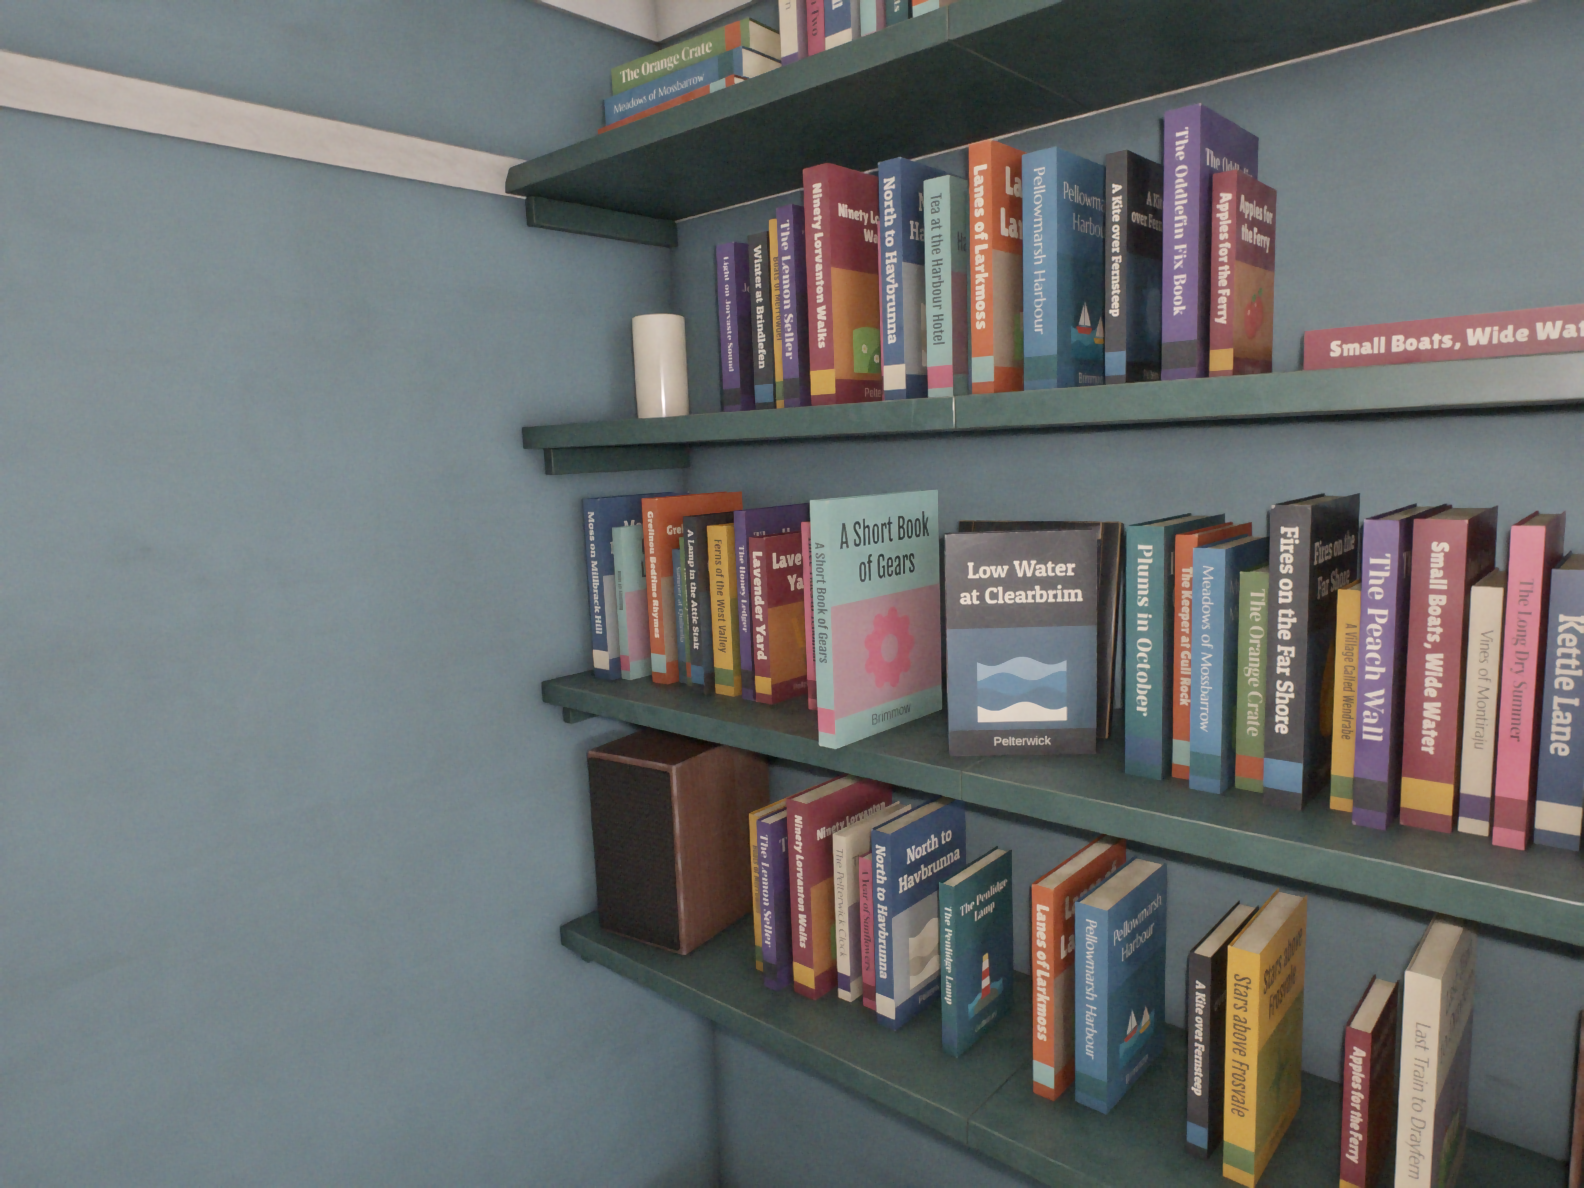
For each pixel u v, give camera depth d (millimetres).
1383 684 724
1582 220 781
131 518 969
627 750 1315
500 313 1251
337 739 1132
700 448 1459
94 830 963
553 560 1333
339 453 1114
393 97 1133
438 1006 1248
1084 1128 934
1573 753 682
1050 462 1101
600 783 1310
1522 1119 887
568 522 1347
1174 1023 1092
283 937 1102
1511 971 878
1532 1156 876
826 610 969
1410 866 676
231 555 1038
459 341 1212
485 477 1250
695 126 1014
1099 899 951
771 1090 1542
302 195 1067
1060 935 961
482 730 1270
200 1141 1052
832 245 1005
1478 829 722
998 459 1142
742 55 1037
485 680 1268
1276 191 851
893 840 1074
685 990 1211
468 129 1203
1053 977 956
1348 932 962
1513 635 681
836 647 975
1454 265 838
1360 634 729
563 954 1386
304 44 1059
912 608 1061
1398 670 733
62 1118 958
